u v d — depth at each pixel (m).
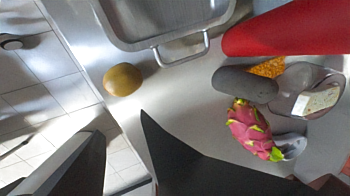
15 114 0.890
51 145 1.046
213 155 0.295
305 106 0.181
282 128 0.324
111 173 1.334
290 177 0.494
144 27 0.155
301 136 0.317
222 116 0.252
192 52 0.185
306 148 0.371
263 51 0.126
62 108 0.954
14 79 0.811
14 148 0.900
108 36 0.122
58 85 0.887
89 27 0.143
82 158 0.054
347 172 0.304
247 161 0.344
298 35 0.089
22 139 0.969
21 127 0.933
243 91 0.131
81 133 1.027
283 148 0.337
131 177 1.433
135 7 0.145
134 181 1.472
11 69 0.787
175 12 0.157
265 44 0.117
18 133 0.945
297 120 0.327
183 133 0.244
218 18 0.142
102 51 0.155
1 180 1.058
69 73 0.875
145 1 0.145
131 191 1.365
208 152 0.286
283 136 0.321
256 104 0.264
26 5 0.695
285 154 0.354
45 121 0.960
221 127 0.264
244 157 0.333
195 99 0.219
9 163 1.016
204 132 0.257
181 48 0.178
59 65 0.842
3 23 0.700
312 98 0.177
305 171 0.401
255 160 0.353
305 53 0.096
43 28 0.750
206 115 0.240
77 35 0.143
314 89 0.188
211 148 0.283
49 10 0.129
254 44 0.129
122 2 0.140
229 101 0.241
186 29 0.138
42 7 0.714
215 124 0.256
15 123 0.913
